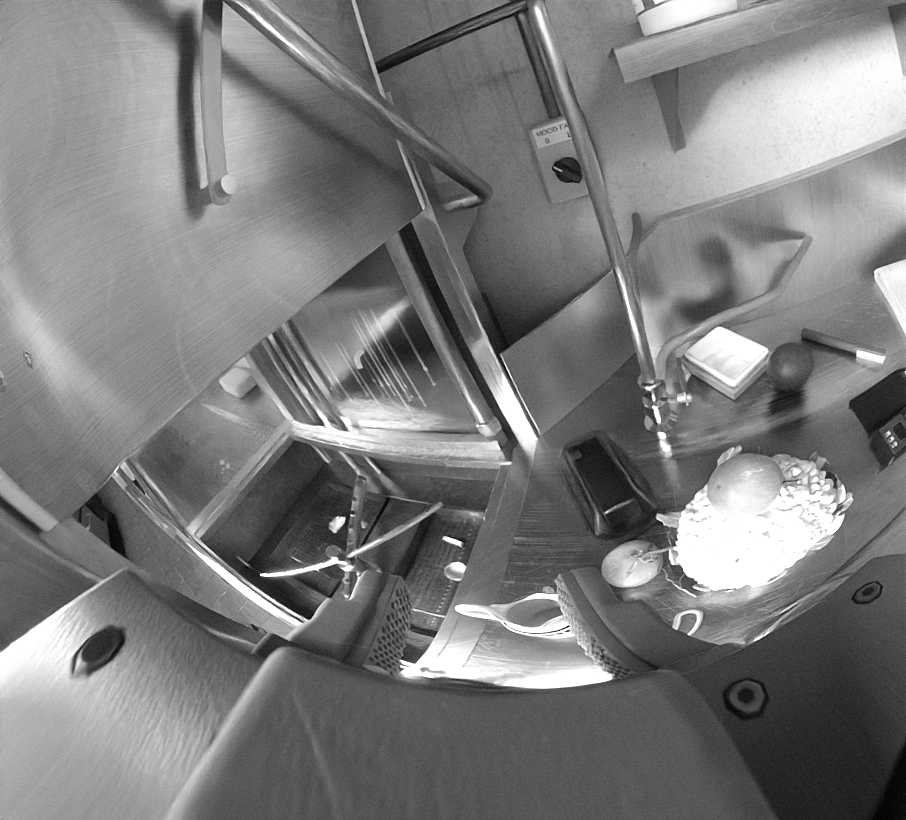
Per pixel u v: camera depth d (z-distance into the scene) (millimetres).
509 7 445
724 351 526
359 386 600
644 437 449
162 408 105
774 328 546
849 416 304
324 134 319
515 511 380
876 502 133
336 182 318
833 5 281
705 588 151
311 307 577
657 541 273
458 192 549
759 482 187
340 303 557
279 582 263
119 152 133
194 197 181
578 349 568
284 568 304
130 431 69
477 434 562
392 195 396
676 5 374
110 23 127
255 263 213
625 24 579
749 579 126
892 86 495
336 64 284
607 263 667
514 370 500
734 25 307
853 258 532
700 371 496
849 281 540
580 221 661
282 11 233
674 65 326
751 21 303
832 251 539
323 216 291
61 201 83
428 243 466
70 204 90
